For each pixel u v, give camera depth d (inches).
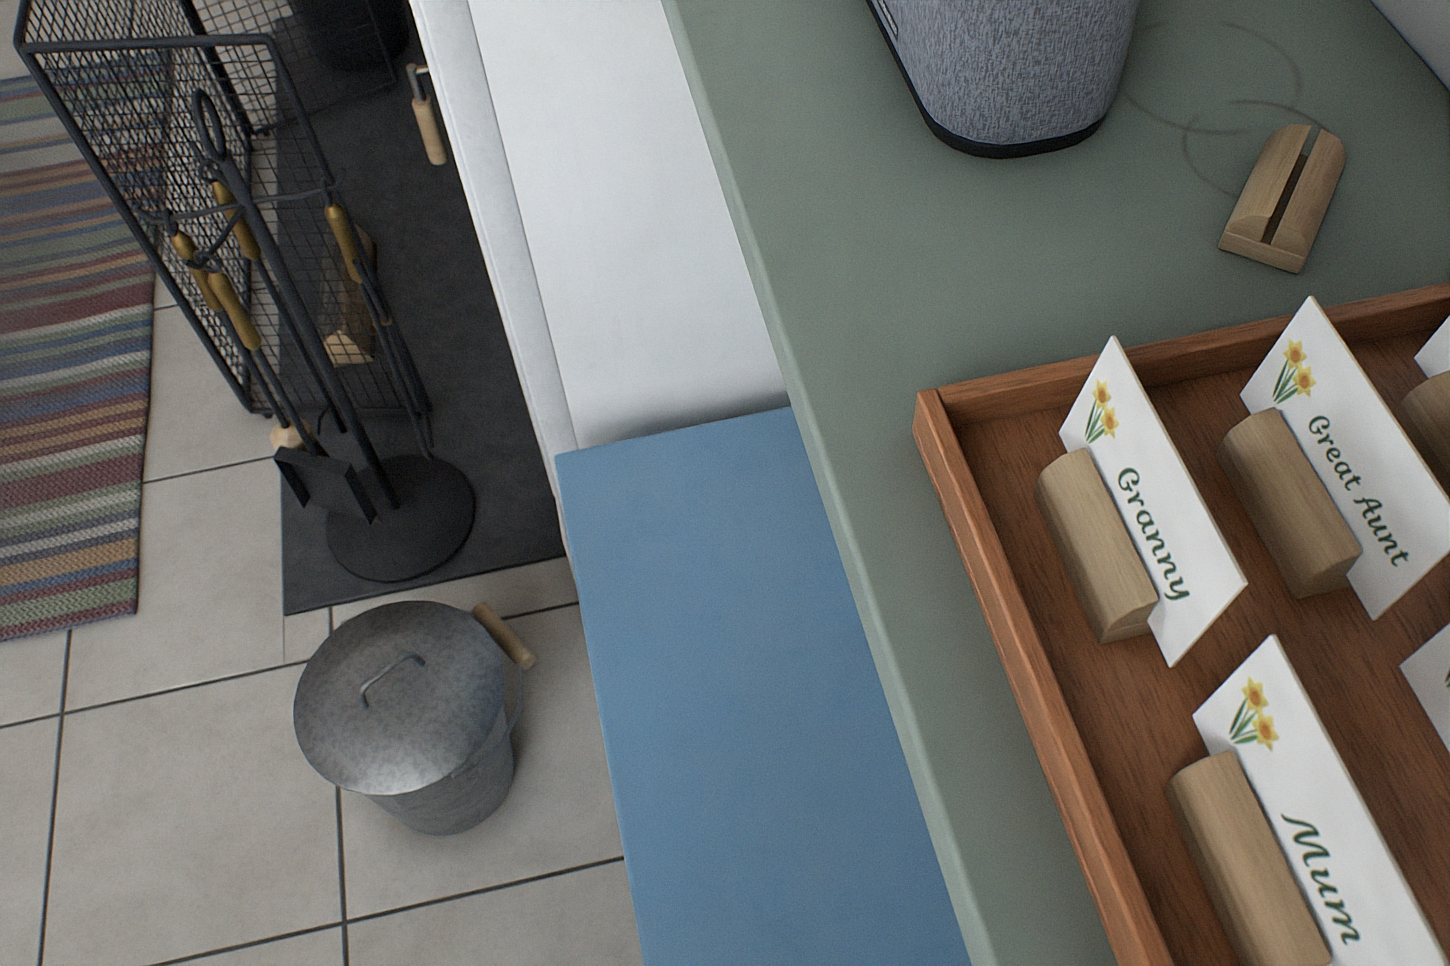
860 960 34.97
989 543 14.10
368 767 46.67
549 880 53.08
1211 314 17.04
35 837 55.16
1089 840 12.31
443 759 46.88
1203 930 12.22
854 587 15.47
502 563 62.07
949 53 17.83
